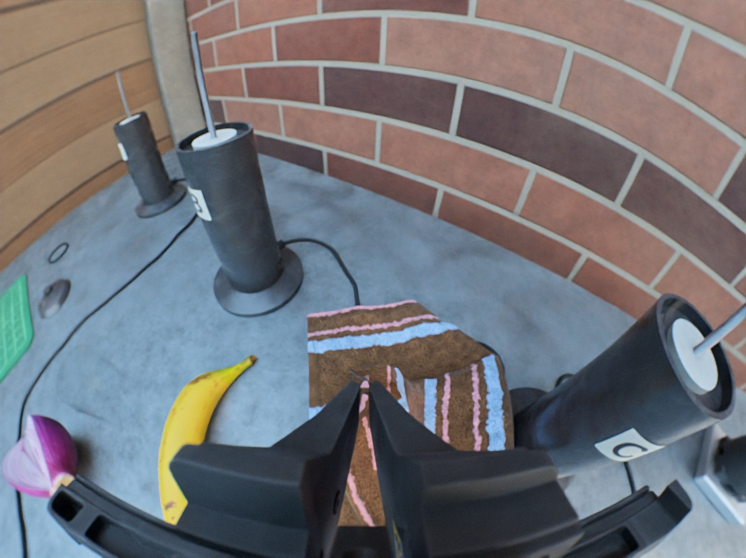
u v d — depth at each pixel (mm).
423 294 273
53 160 337
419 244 326
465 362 210
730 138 98
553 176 271
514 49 210
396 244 324
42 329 202
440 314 257
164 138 580
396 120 352
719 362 52
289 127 477
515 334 241
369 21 273
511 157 291
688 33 80
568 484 136
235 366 201
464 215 383
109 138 446
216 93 535
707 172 134
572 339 234
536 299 271
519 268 303
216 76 497
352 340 226
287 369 214
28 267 274
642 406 63
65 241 323
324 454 55
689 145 138
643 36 114
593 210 259
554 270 339
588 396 95
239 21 365
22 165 269
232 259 218
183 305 252
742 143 89
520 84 232
